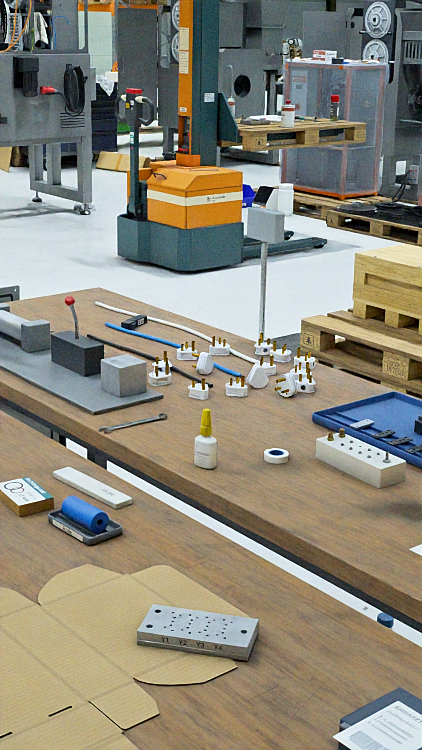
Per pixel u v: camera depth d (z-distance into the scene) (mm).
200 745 1383
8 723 1413
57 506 2039
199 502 2154
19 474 2176
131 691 1484
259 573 1809
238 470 2216
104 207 10448
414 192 10949
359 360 4917
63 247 8650
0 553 1859
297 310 6940
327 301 7173
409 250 5167
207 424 2196
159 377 2699
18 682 1500
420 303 4847
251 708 1458
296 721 1433
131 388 2603
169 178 7769
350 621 1672
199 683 1508
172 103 13273
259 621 1667
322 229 9582
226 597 1733
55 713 1438
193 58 7728
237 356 2953
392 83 10913
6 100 9153
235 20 12570
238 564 1838
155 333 3150
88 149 9868
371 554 1881
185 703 1466
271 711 1453
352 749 1262
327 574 1966
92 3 16648
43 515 2002
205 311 6875
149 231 7969
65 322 3243
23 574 1792
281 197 10138
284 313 6865
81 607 1690
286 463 2255
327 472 2214
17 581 1770
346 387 2723
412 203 10956
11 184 11705
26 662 1546
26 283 7490
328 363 5117
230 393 2648
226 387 2656
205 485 2142
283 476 2191
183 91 7845
